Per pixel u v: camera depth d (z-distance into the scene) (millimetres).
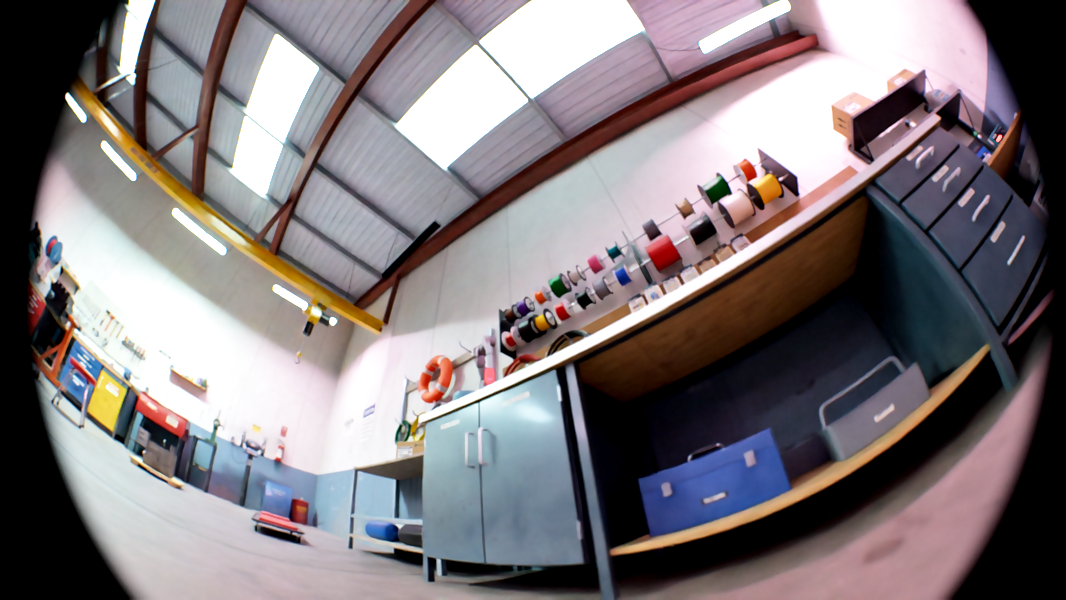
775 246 821
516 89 3095
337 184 3938
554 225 2995
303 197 4258
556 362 1152
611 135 3081
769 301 1047
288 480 3442
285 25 1955
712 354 1298
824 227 774
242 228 4533
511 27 2490
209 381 3020
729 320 1100
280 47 2185
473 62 2797
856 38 1132
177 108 2155
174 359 2533
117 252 1741
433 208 4543
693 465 822
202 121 2351
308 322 3429
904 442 555
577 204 2933
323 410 4773
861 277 930
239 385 3516
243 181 3638
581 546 713
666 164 2405
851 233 804
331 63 2569
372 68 2603
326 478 3641
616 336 1068
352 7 2043
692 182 2114
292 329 4978
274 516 1465
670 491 807
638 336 1087
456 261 4073
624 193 2566
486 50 2582
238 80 2311
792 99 1758
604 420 1258
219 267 3902
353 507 1949
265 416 3701
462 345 2947
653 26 2342
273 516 1458
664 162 2434
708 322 1086
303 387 4643
